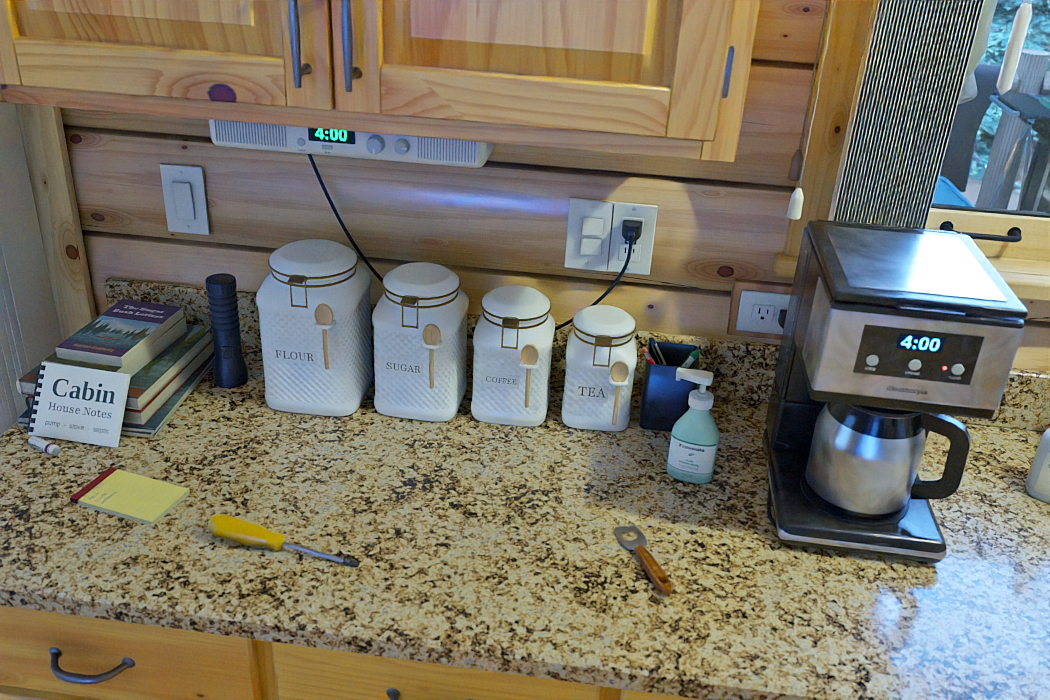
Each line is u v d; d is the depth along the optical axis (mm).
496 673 1126
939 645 1102
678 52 1047
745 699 1046
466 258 1559
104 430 1371
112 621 1170
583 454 1412
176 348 1511
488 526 1255
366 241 1563
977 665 1078
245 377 1541
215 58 1118
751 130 1395
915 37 1232
